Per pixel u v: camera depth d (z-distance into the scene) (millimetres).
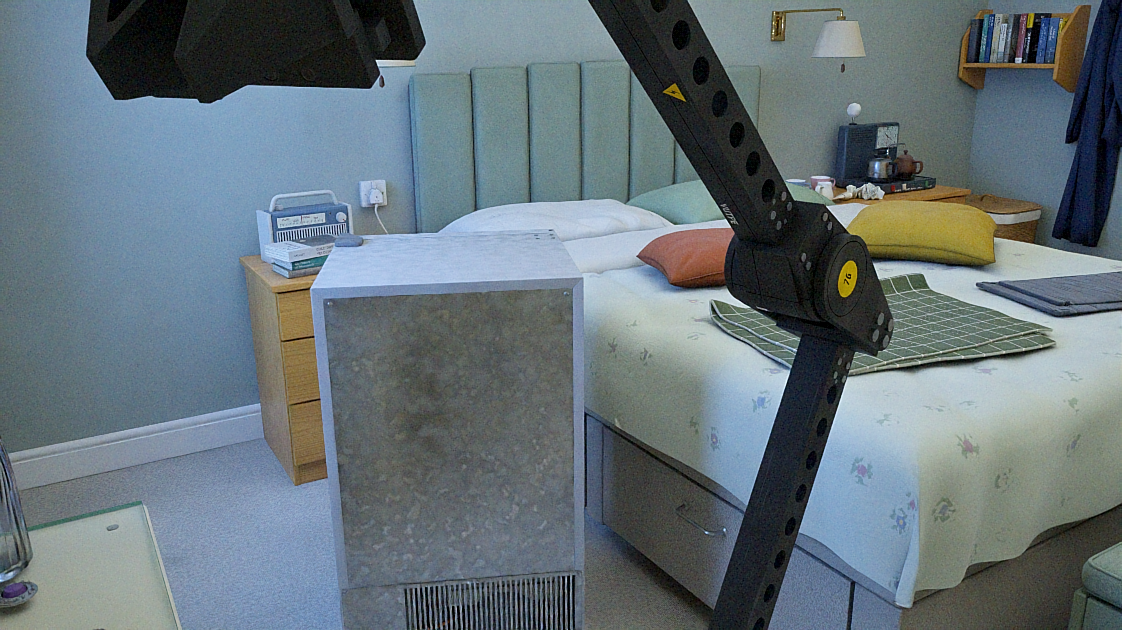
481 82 3008
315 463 2658
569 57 3236
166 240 2683
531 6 3111
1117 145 3878
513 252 1780
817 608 1635
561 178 3258
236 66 260
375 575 1699
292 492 2603
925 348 1736
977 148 4517
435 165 2989
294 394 2548
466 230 2858
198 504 2540
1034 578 1673
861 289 634
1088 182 3911
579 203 3081
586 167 3307
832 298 606
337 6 268
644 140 3407
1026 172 4313
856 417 1480
